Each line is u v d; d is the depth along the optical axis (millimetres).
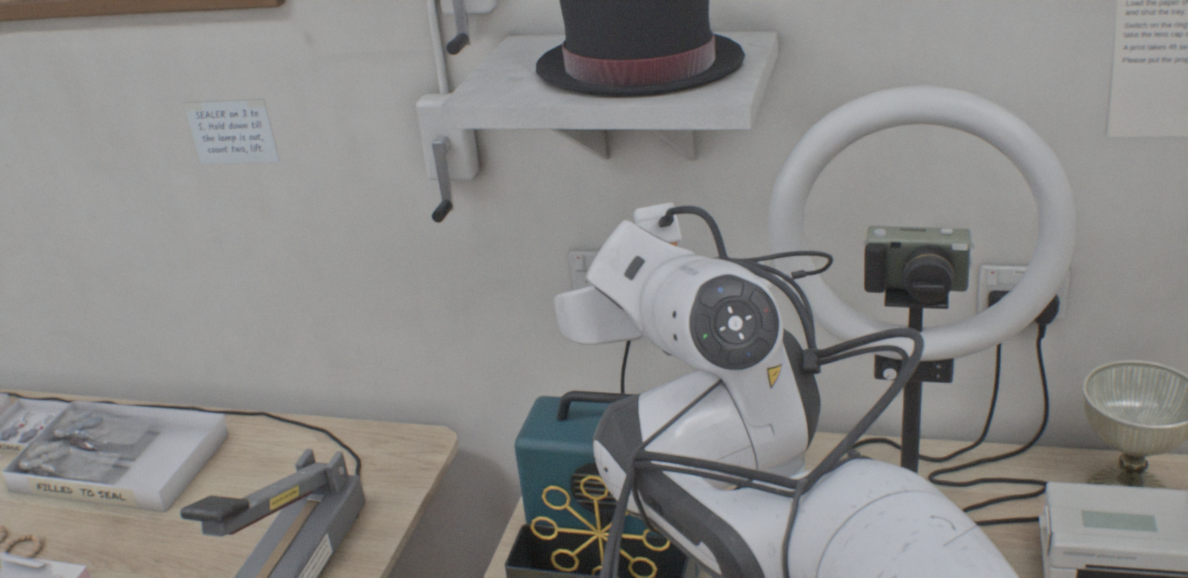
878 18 1478
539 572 1449
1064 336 1615
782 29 1518
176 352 2064
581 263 1746
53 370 2171
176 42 1763
